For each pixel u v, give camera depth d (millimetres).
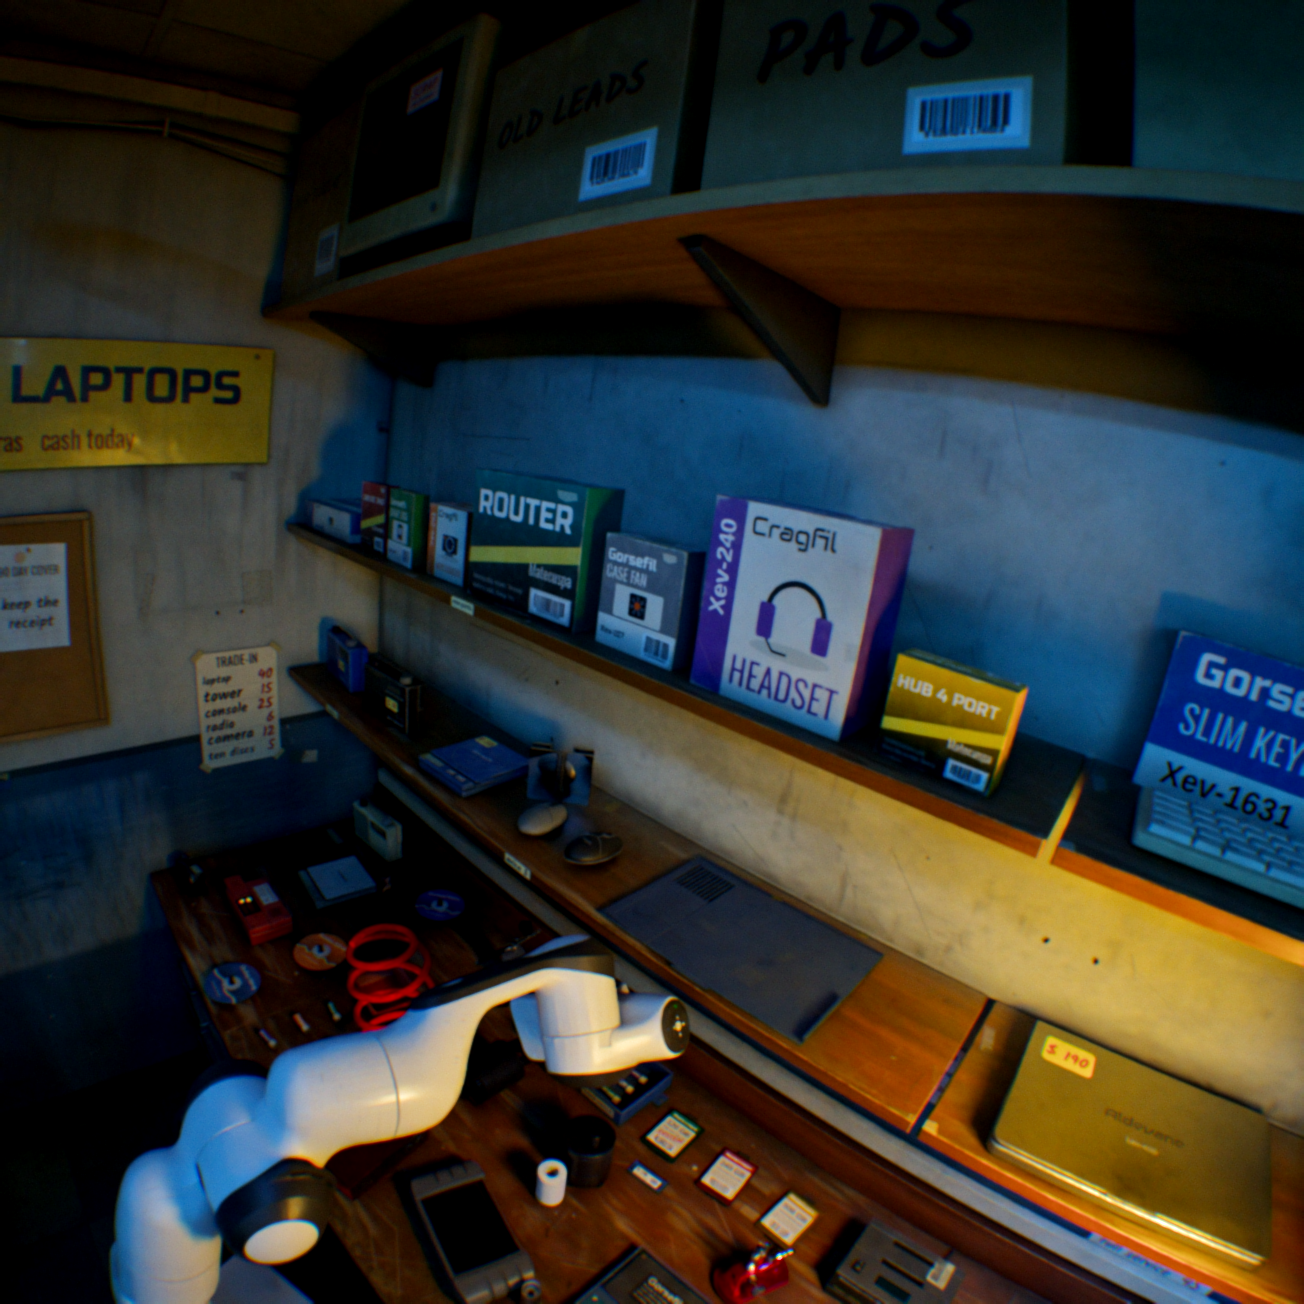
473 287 975
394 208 895
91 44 831
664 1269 784
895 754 633
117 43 850
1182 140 334
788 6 473
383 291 1029
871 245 557
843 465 872
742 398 962
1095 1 379
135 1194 422
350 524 1335
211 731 1510
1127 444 628
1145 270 428
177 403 1250
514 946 1289
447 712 1499
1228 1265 378
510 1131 1012
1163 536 616
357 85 1162
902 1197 878
